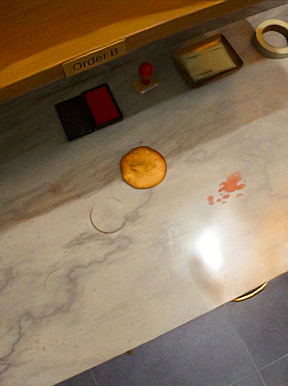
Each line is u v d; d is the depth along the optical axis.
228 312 1.452
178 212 0.689
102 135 0.736
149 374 1.395
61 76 0.325
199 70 0.765
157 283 0.655
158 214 0.689
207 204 0.692
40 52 0.311
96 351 0.625
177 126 0.738
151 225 0.684
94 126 0.736
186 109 0.748
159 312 0.641
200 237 0.675
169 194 0.699
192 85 0.743
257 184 0.701
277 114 0.741
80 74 0.747
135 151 0.712
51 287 0.657
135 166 0.701
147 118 0.744
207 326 1.439
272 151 0.719
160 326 0.634
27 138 0.738
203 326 1.440
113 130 0.738
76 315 0.642
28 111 0.755
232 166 0.712
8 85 0.304
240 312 1.451
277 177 0.704
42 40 0.315
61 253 0.673
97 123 0.728
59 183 0.710
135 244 0.675
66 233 0.683
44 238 0.681
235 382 1.378
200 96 0.756
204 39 0.772
